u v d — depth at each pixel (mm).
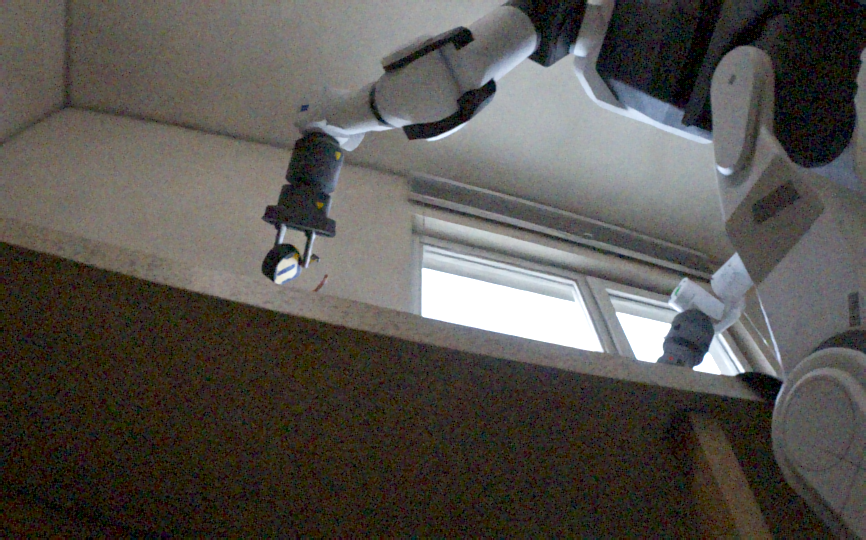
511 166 2236
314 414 478
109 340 426
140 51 1894
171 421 494
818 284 337
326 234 818
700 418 473
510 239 2053
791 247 374
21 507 628
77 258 377
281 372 444
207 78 1985
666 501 598
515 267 2048
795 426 287
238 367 441
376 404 467
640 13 600
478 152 2199
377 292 1503
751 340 1940
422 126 637
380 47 1932
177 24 1839
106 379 459
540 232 2173
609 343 1762
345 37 1906
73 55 1874
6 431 539
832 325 315
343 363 435
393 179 2206
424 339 424
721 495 392
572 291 2125
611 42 668
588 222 2297
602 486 563
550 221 2230
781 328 372
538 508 590
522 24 656
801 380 292
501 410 472
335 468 533
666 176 2244
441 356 430
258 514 608
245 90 2024
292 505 588
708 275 2263
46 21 1636
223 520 626
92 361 445
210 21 1842
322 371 442
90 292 393
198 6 1802
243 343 423
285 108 2077
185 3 1790
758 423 504
